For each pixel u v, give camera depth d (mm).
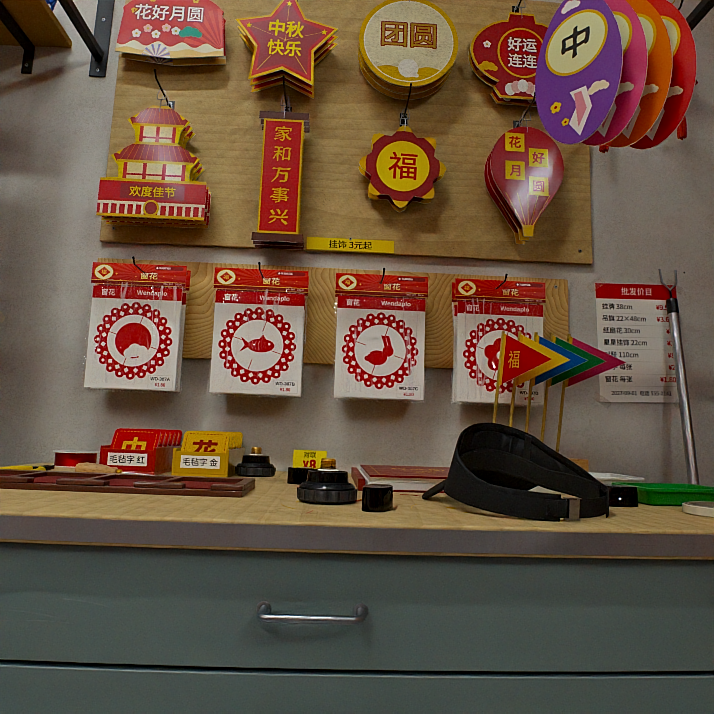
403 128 1316
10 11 1241
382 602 575
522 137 1299
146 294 1220
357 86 1375
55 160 1331
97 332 1206
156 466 1038
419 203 1345
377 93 1375
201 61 1343
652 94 890
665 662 580
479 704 567
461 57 1397
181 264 1300
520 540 575
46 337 1279
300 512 631
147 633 560
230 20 1380
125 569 567
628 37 897
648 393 1327
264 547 562
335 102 1367
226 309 1225
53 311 1287
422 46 1315
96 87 1358
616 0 918
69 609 559
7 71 1352
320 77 1373
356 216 1334
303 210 1330
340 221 1331
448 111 1378
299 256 1330
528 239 1298
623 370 1331
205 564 571
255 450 1104
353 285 1245
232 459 1080
